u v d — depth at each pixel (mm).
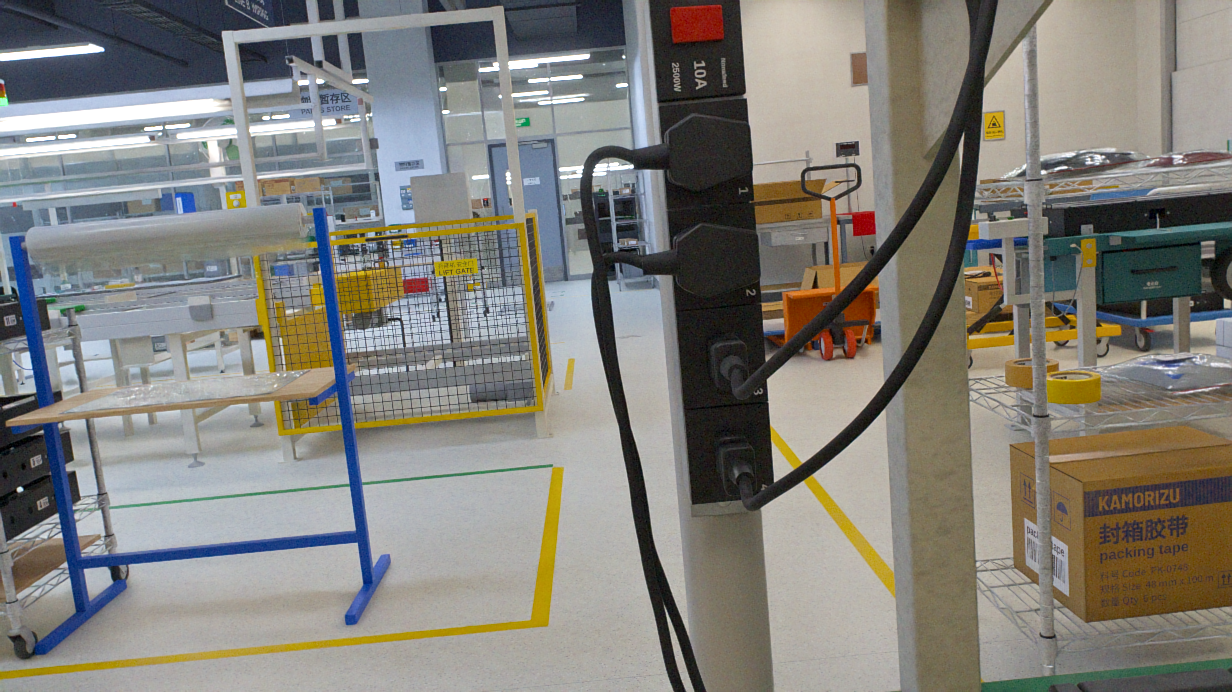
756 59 9319
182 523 3859
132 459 5125
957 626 591
